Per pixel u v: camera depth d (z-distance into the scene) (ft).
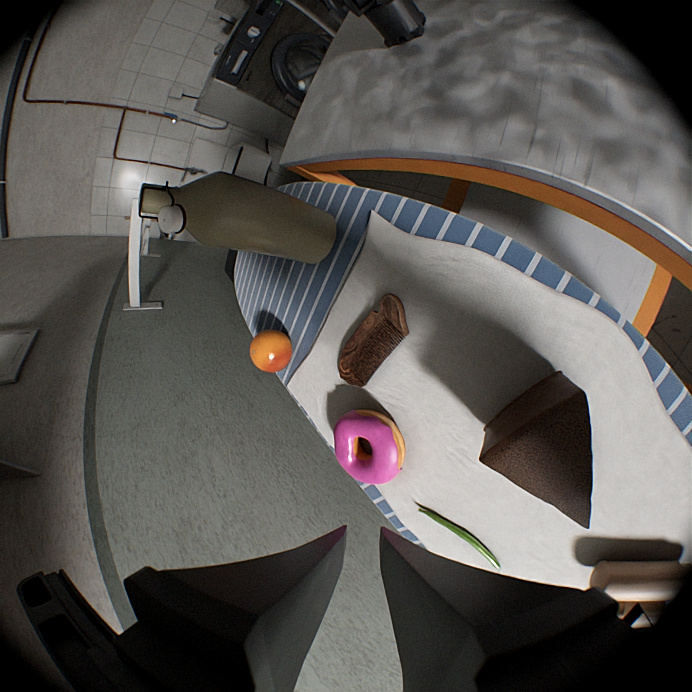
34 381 0.708
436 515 0.604
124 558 0.444
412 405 0.696
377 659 0.352
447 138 0.361
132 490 0.712
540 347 0.383
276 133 3.174
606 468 0.209
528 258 0.377
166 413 1.165
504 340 0.459
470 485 0.529
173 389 1.333
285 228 0.701
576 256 0.991
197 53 1.389
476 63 0.186
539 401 0.302
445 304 0.579
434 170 0.510
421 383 0.666
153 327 1.719
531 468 0.262
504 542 0.401
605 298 0.839
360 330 0.799
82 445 0.705
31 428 0.538
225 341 2.022
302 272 1.071
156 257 3.032
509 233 1.442
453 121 0.328
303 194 1.002
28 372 0.705
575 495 0.179
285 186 1.117
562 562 0.218
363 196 0.737
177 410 1.223
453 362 0.579
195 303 2.353
